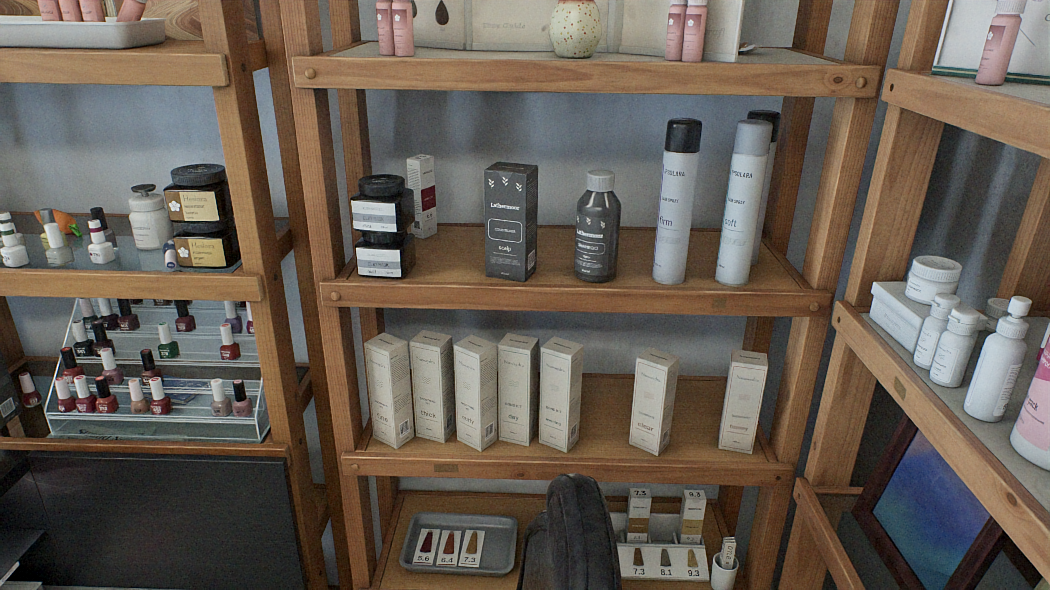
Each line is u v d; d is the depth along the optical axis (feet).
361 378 5.447
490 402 4.208
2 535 4.122
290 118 4.231
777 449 4.252
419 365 4.173
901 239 3.384
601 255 3.704
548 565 3.523
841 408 3.802
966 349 2.756
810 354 3.899
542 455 4.254
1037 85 2.667
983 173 4.301
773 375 5.342
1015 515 2.225
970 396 2.637
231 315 4.504
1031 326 3.365
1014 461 2.400
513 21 3.649
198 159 4.738
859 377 3.716
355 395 4.253
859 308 3.515
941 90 2.690
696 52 3.249
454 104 4.540
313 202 3.595
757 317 4.695
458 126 4.600
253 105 3.637
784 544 6.057
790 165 4.243
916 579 3.268
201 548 4.206
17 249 3.859
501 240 3.718
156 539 4.184
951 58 2.905
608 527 3.004
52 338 5.364
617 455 4.264
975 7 2.794
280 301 4.079
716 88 3.245
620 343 5.258
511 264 3.757
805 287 3.752
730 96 4.475
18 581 4.268
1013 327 2.468
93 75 3.346
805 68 3.198
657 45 3.541
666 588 4.783
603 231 3.647
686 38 3.244
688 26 3.216
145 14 3.997
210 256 3.845
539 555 3.778
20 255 3.879
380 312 4.880
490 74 3.244
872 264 3.443
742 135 3.458
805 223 4.822
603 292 3.701
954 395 2.784
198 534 4.159
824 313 3.721
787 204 4.347
